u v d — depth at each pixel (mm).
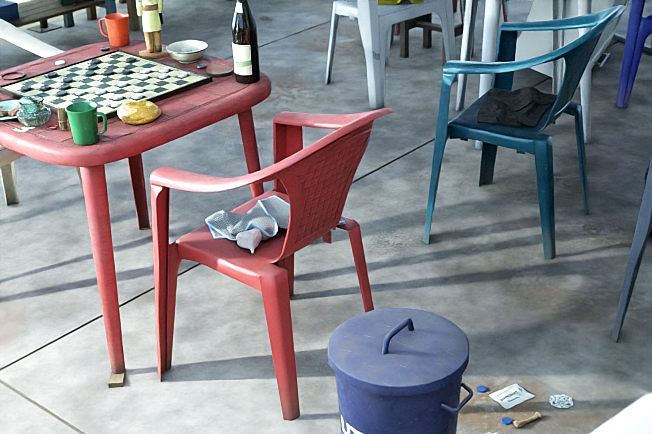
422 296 3338
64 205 4034
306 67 5419
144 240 3750
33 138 2759
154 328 3224
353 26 6052
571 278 3407
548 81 5100
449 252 3592
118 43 3452
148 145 2765
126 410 2857
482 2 6413
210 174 4248
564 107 3501
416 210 3890
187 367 3030
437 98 4943
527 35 5003
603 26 3194
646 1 6302
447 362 2233
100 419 2826
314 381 2947
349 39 5829
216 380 2967
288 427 2766
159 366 2949
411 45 5691
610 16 3237
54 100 2981
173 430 2772
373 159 4327
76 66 3252
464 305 3281
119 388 2950
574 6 4848
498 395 2851
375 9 4696
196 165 4335
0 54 5800
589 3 4169
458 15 6178
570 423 2739
